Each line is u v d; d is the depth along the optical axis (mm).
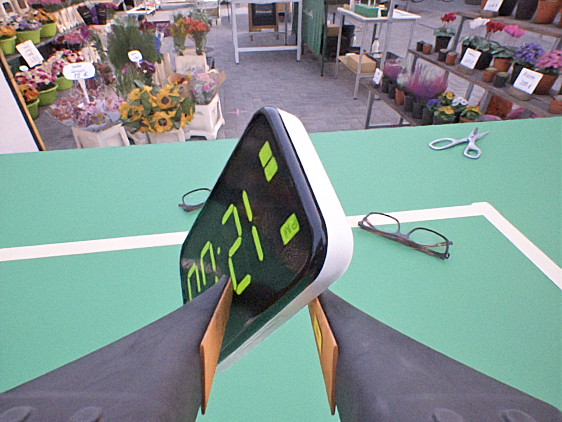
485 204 618
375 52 3969
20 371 376
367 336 89
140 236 558
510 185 669
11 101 2018
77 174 724
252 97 3944
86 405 60
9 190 676
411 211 604
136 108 2201
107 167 747
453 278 478
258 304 131
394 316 428
